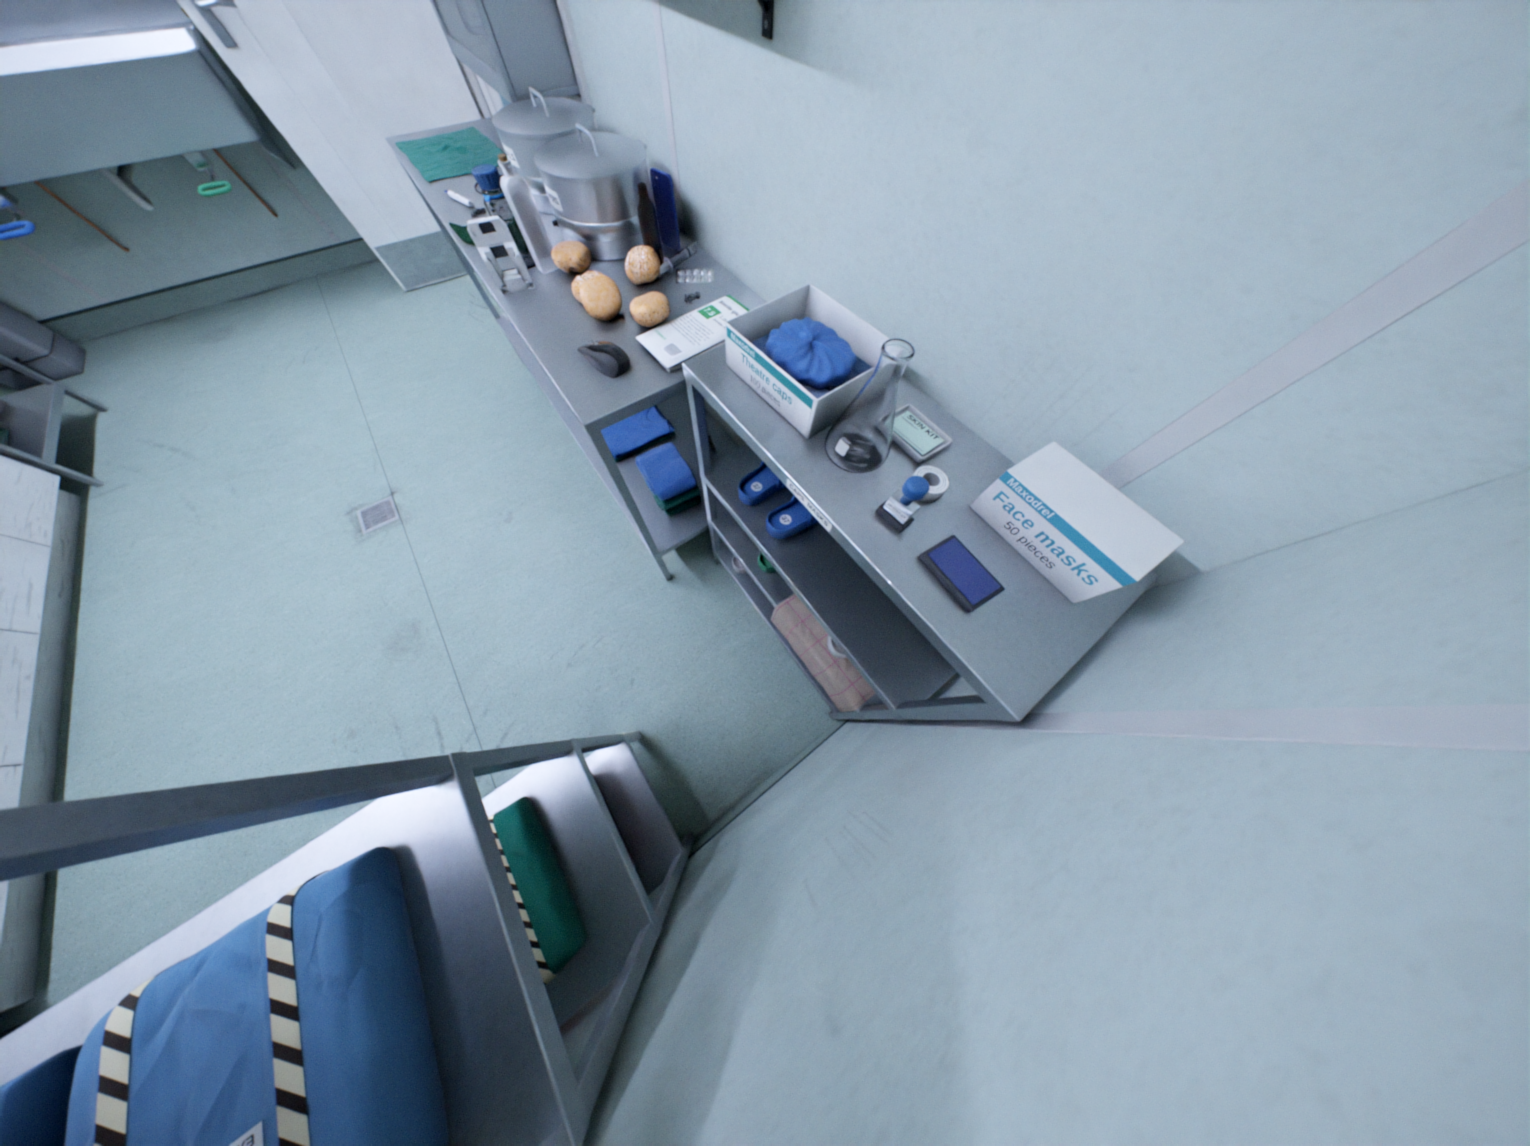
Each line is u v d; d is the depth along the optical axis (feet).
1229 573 1.380
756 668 4.325
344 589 4.683
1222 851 0.638
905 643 2.517
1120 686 1.231
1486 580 0.734
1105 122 1.132
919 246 1.755
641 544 5.032
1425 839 0.496
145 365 6.460
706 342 2.505
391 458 5.627
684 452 4.712
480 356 6.696
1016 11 1.160
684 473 3.971
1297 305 1.030
